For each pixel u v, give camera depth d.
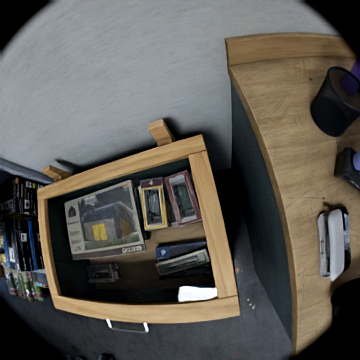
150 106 0.469
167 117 0.533
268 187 0.358
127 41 0.267
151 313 0.381
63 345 1.108
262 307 0.896
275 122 0.300
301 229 0.250
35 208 0.622
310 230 0.245
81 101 0.382
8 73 0.217
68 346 1.096
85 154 0.628
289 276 0.279
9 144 0.420
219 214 0.404
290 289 0.271
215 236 0.394
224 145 0.804
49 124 0.417
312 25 0.229
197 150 0.450
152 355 0.949
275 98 0.309
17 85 0.256
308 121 0.283
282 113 0.300
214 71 0.382
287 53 0.307
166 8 0.215
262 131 0.303
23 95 0.289
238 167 0.776
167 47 0.300
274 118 0.302
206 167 0.435
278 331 0.806
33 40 0.186
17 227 0.509
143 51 0.298
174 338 0.965
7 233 0.507
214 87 0.438
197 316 0.355
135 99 0.429
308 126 0.282
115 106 0.435
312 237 0.241
